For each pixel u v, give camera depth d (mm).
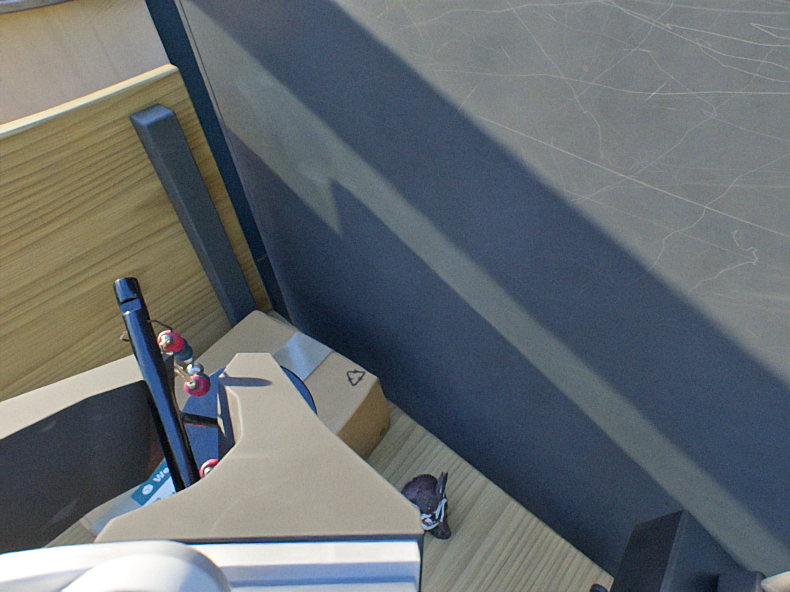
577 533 514
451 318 451
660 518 256
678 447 344
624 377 341
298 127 449
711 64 207
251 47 429
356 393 487
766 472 305
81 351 526
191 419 135
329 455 90
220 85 505
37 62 686
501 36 263
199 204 514
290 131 462
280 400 112
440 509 455
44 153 428
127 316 123
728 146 219
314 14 352
